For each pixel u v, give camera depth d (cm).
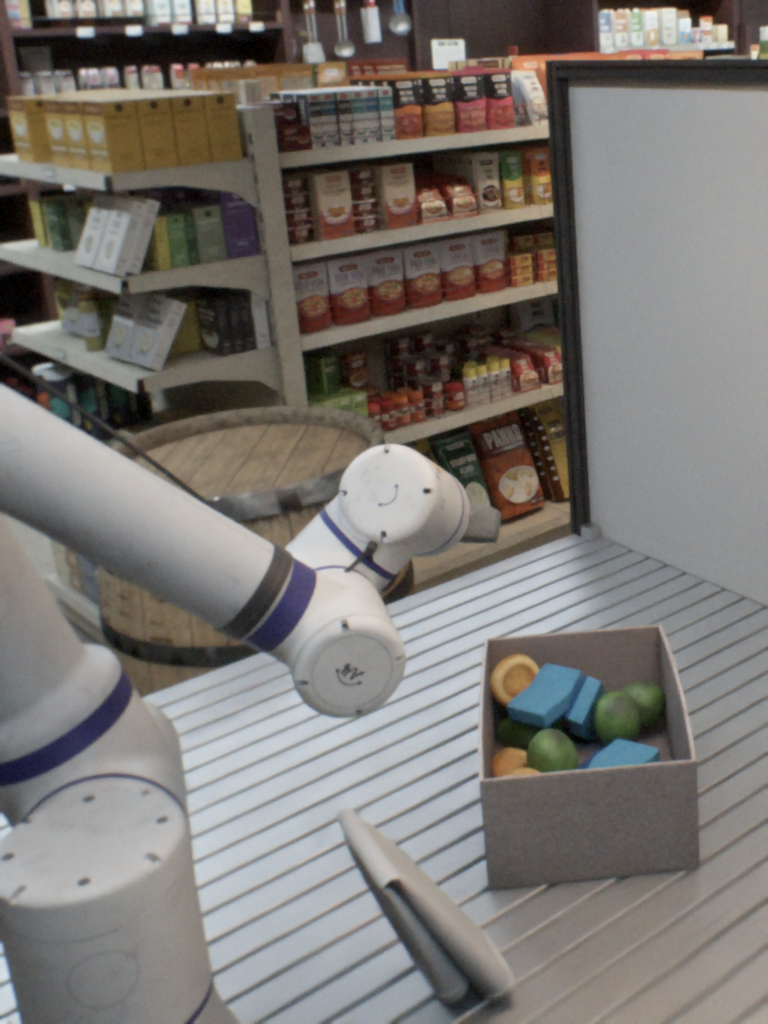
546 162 393.0
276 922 140.2
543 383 410.7
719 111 194.9
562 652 174.7
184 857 104.4
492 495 405.8
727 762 168.1
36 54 500.8
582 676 170.9
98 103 284.9
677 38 736.6
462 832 155.1
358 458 121.7
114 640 249.2
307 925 140.6
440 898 127.0
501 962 129.0
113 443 363.7
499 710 176.3
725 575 218.9
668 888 145.2
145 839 102.9
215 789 165.6
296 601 107.0
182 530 101.6
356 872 148.3
